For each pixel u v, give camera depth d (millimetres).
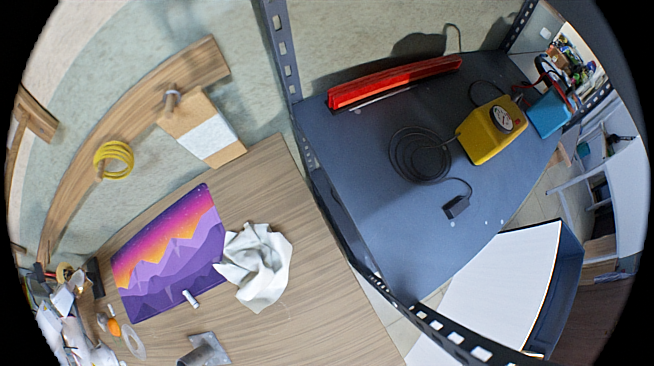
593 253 658
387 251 311
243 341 317
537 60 451
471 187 331
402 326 1034
